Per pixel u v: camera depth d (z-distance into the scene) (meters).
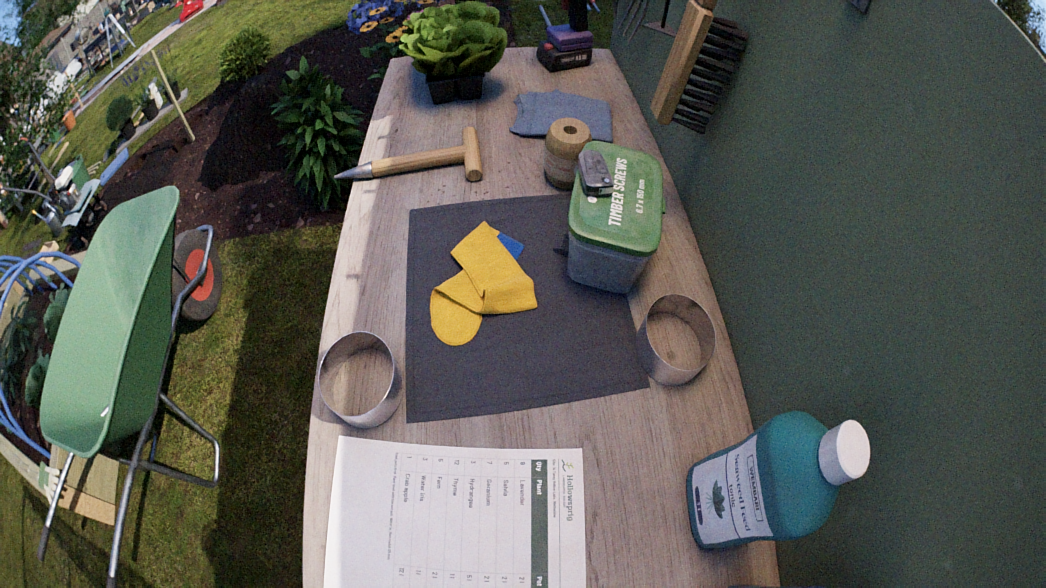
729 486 0.305
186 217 1.755
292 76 1.262
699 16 0.356
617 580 0.350
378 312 0.513
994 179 0.100
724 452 0.336
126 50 4.752
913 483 0.171
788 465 0.226
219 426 1.204
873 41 0.189
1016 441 0.073
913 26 0.141
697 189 0.563
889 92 0.188
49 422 0.540
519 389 0.463
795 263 0.350
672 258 0.565
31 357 0.788
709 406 0.449
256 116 1.830
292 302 1.498
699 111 0.493
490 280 0.532
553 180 0.620
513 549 0.369
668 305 0.500
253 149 1.880
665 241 0.581
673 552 0.362
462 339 0.493
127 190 1.989
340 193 1.643
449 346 0.490
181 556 0.909
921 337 0.182
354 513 0.380
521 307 0.512
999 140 0.088
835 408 0.284
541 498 0.398
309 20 3.164
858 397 0.253
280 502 1.092
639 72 0.737
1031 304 0.073
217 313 1.461
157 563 0.861
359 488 0.395
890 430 0.208
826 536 0.267
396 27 1.823
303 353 1.385
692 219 0.590
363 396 0.454
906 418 0.192
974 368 0.125
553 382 0.468
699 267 0.557
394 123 0.727
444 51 0.660
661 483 0.404
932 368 0.169
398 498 0.393
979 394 0.118
